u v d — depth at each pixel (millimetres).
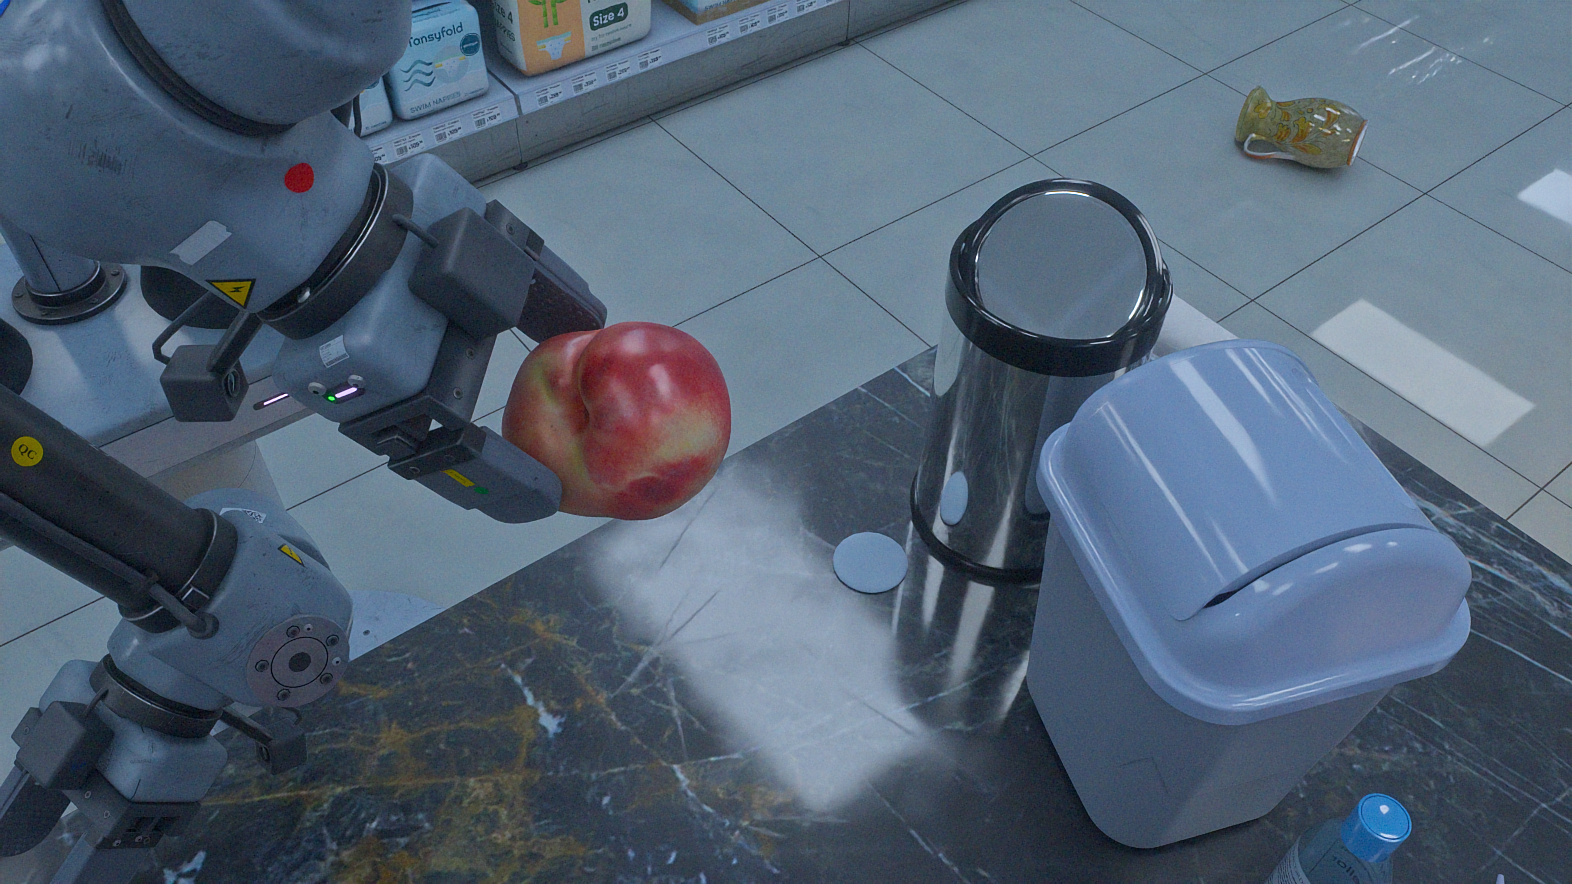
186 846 747
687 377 478
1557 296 2401
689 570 902
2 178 358
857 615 879
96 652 1753
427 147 2381
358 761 789
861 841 762
